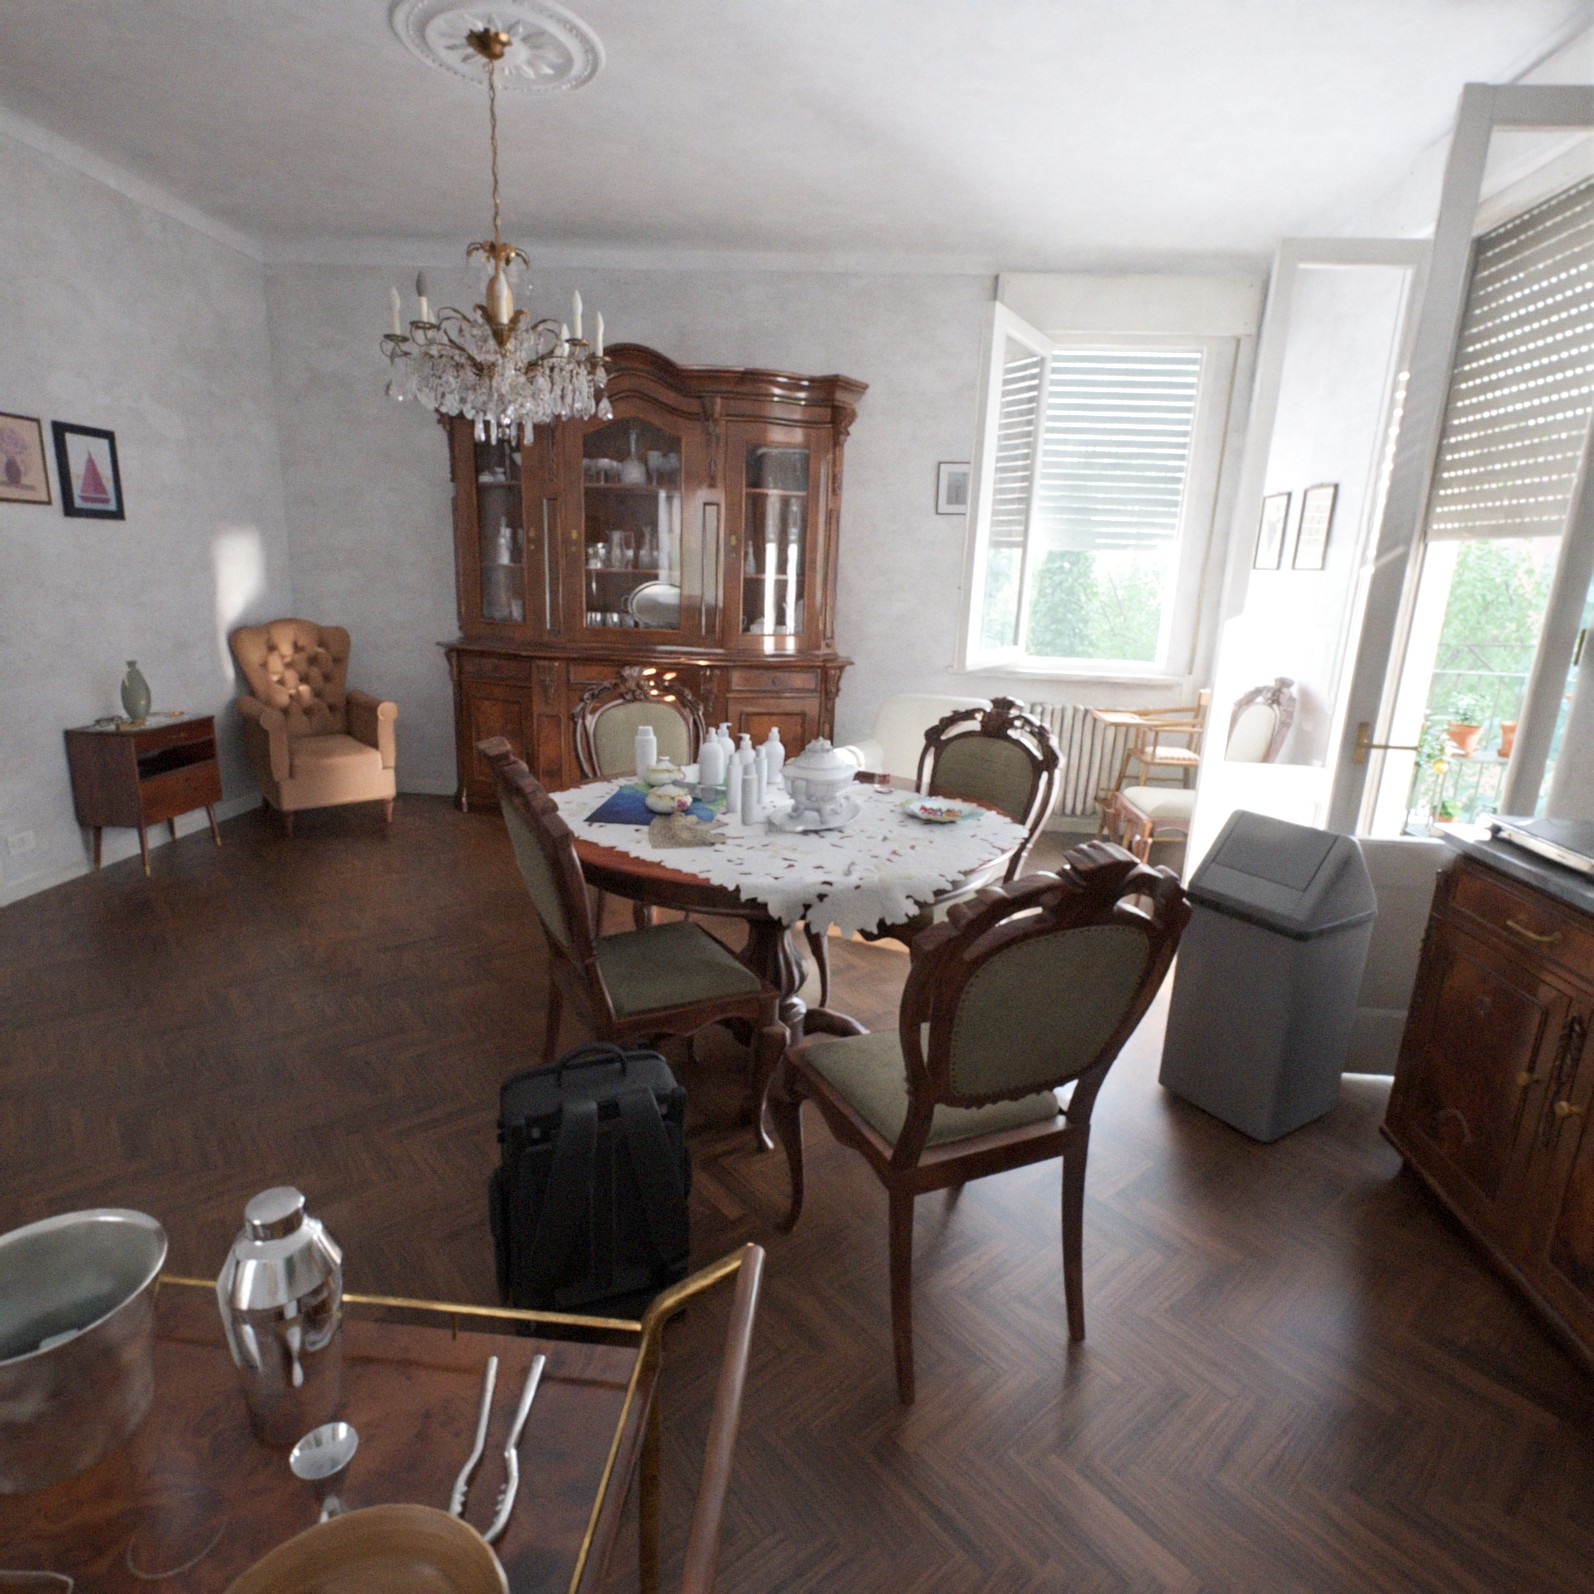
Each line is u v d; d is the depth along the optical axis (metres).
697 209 4.314
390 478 5.262
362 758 4.846
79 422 3.949
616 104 3.348
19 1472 0.671
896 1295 1.639
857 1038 1.944
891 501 5.061
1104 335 4.778
